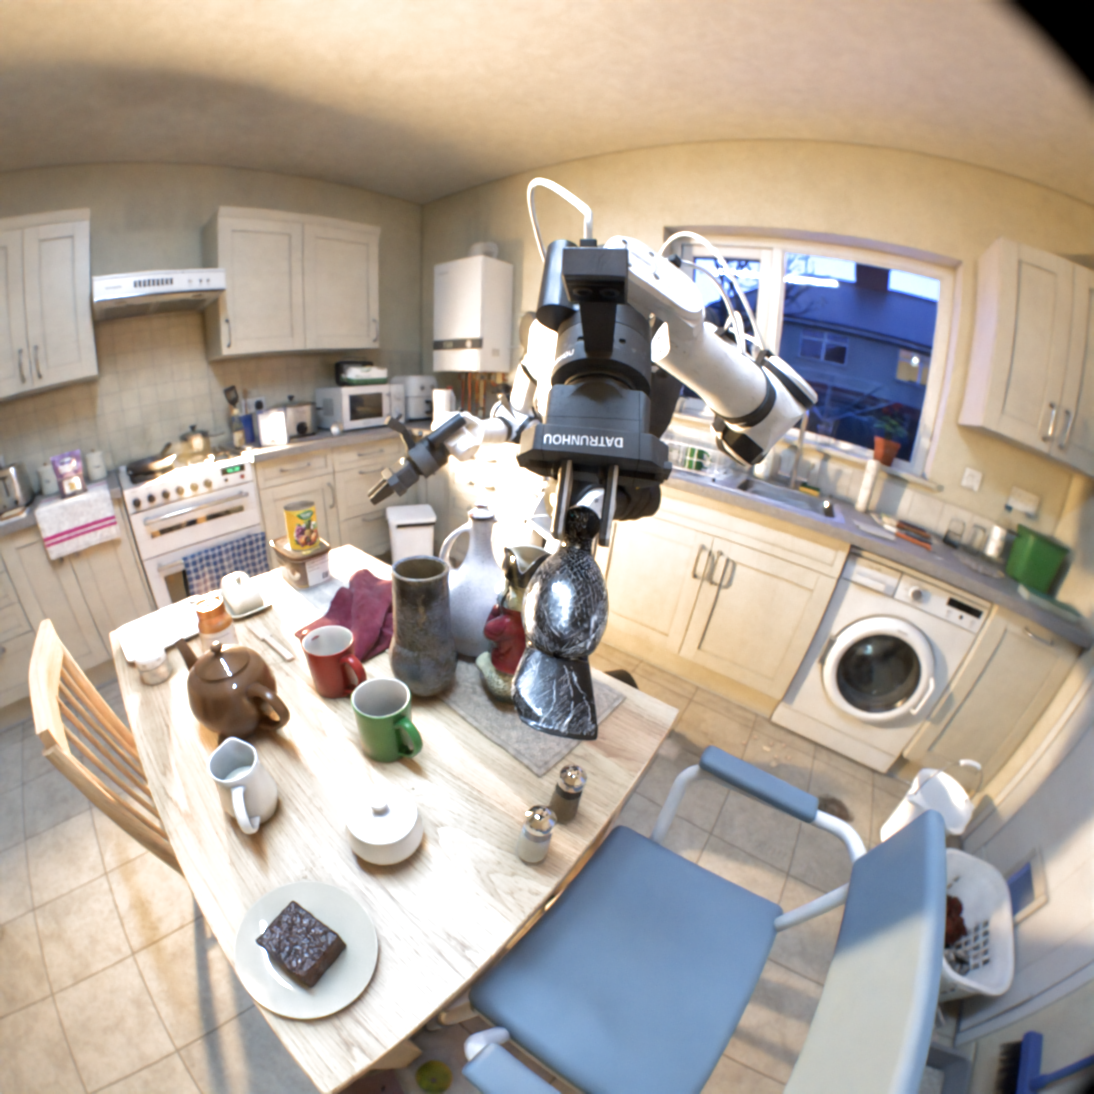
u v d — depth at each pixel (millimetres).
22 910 646
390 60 835
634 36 616
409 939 340
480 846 442
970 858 562
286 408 1946
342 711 635
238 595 846
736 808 1175
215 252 1476
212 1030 569
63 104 515
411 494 2626
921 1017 90
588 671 268
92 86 508
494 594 692
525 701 249
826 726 1319
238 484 1812
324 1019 257
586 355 296
